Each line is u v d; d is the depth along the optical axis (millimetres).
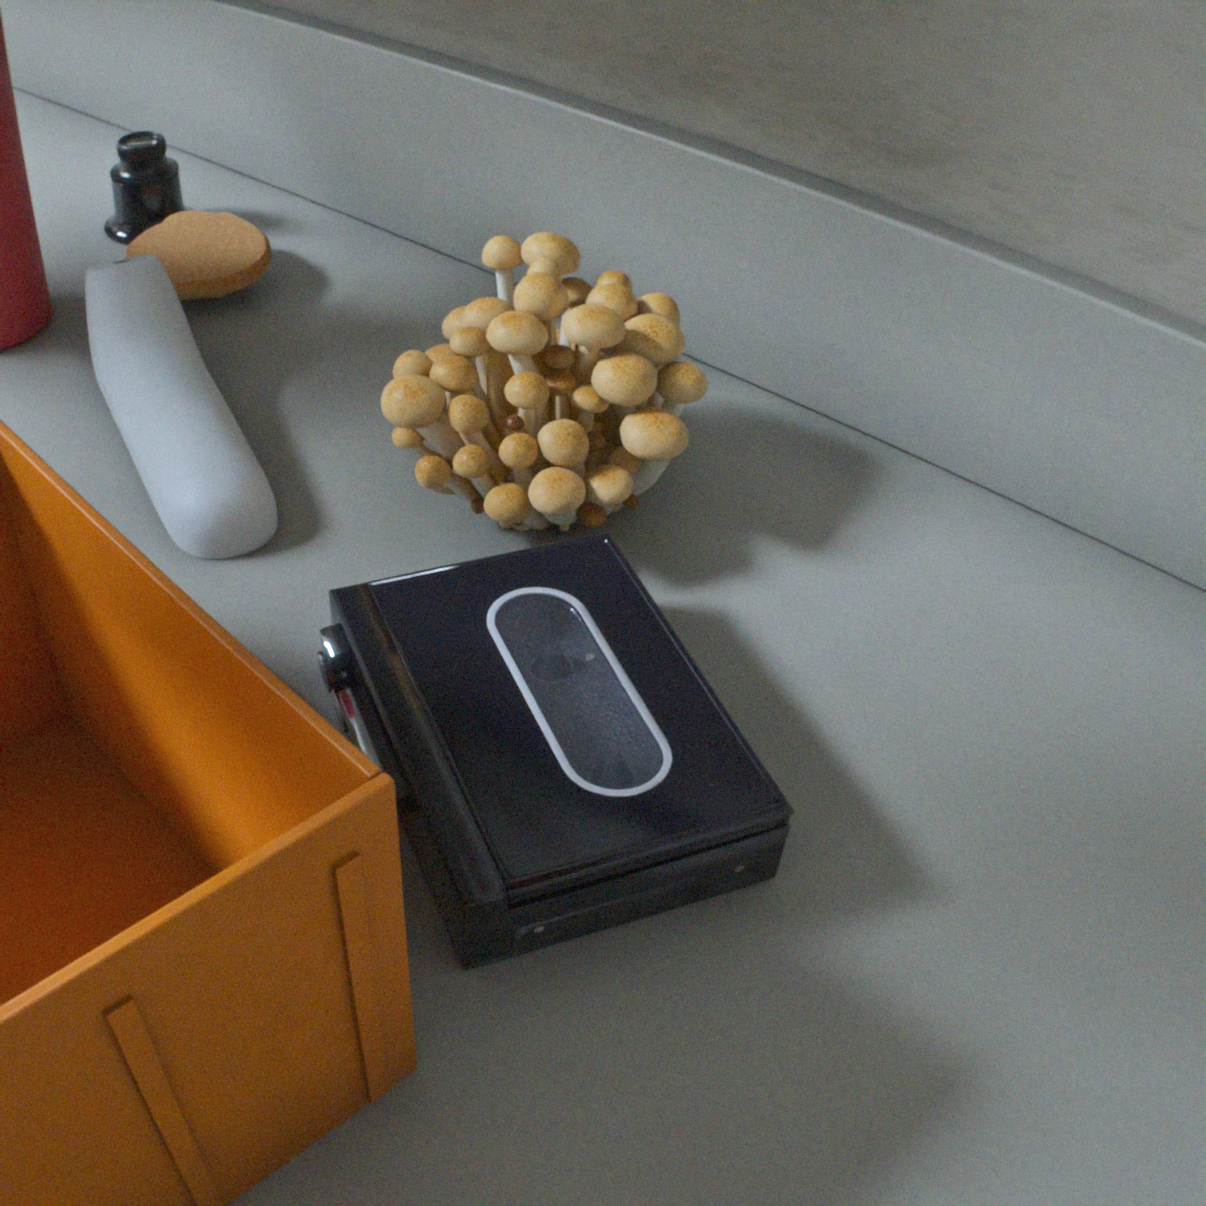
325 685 369
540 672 371
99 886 323
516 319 406
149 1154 233
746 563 439
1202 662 419
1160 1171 287
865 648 413
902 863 352
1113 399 428
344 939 239
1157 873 354
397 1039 281
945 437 477
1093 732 393
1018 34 393
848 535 454
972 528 462
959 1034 314
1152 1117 298
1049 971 329
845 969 326
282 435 474
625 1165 284
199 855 333
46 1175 212
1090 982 327
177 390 447
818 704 394
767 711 390
